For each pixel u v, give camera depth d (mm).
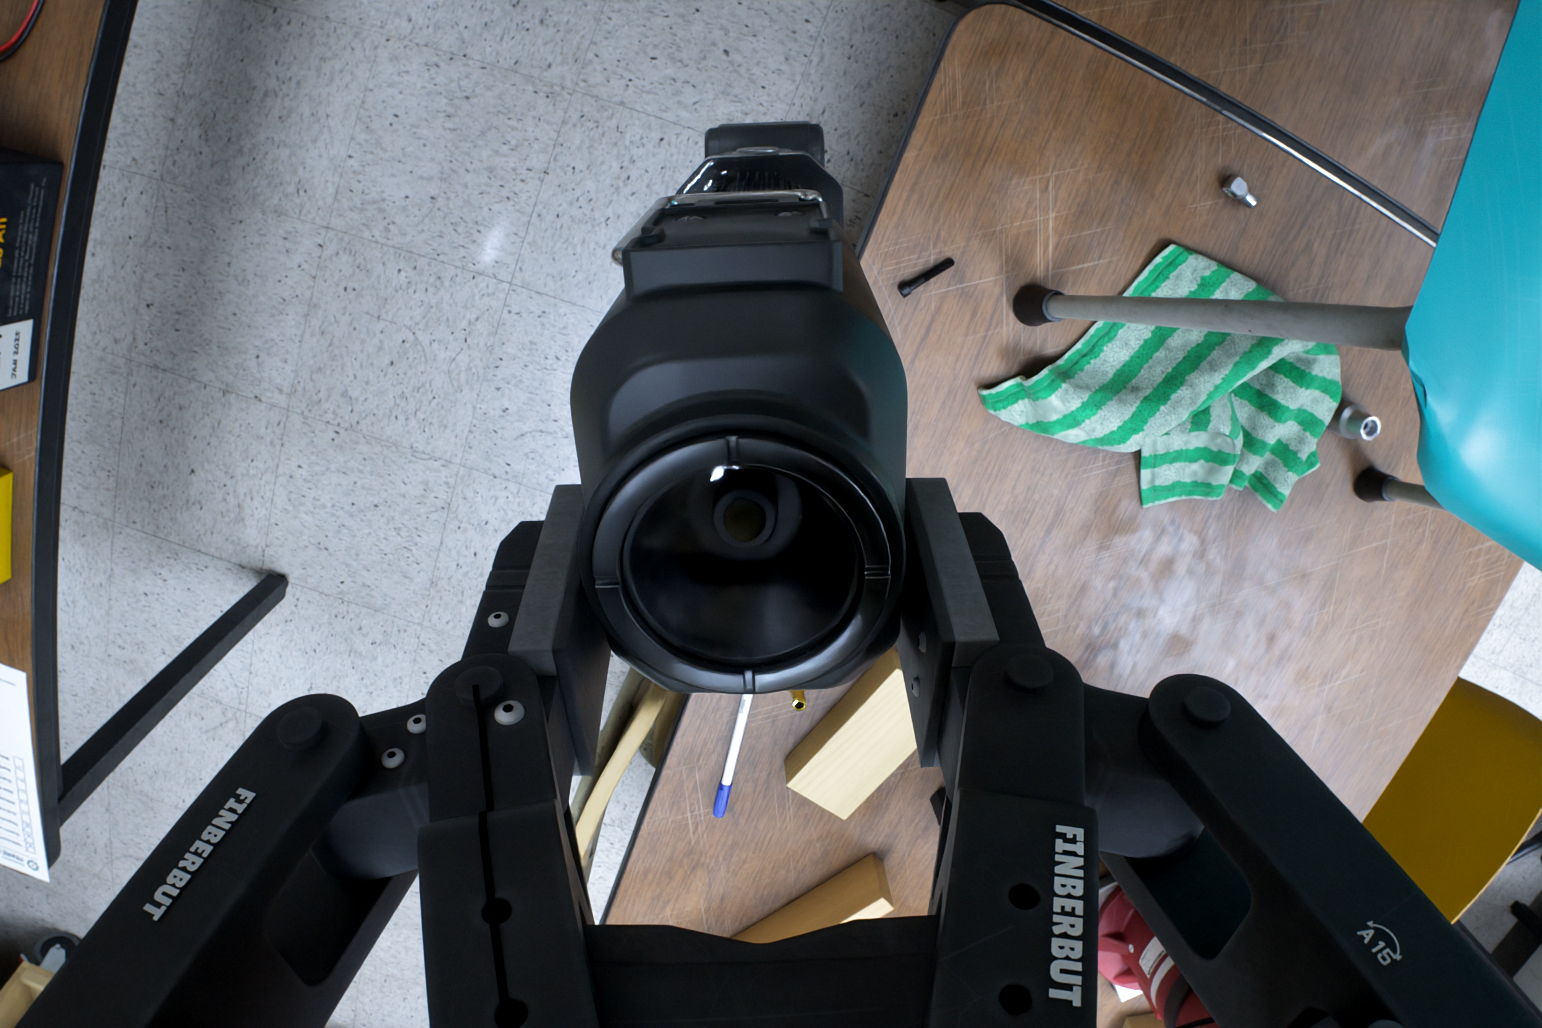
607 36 1171
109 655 1482
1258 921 77
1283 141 619
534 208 1259
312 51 1135
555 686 99
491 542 1456
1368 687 803
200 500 1386
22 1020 58
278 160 1192
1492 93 235
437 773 82
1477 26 566
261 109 1159
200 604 1458
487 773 82
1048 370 636
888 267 626
